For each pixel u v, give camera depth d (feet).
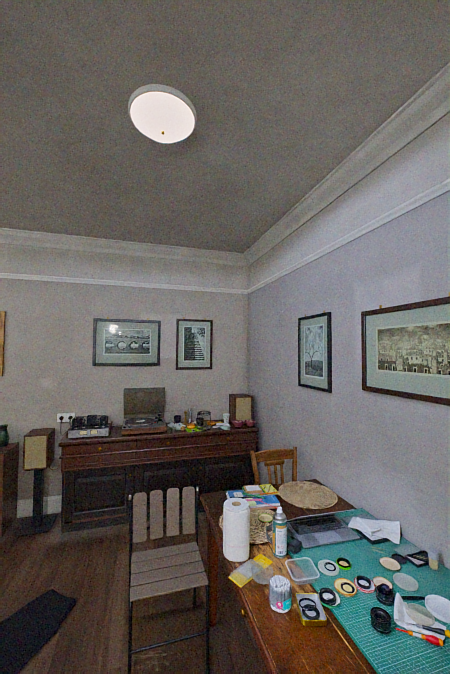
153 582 5.149
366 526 4.922
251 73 4.183
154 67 4.104
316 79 4.267
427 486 4.566
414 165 4.885
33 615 6.036
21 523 9.350
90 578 7.119
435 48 3.816
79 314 10.441
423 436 4.645
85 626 5.879
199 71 4.159
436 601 3.616
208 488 10.156
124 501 9.400
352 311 6.249
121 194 7.462
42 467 8.941
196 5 3.362
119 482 9.358
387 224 5.400
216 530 5.055
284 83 4.335
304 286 8.093
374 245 5.692
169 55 3.936
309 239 7.894
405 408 4.968
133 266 11.019
